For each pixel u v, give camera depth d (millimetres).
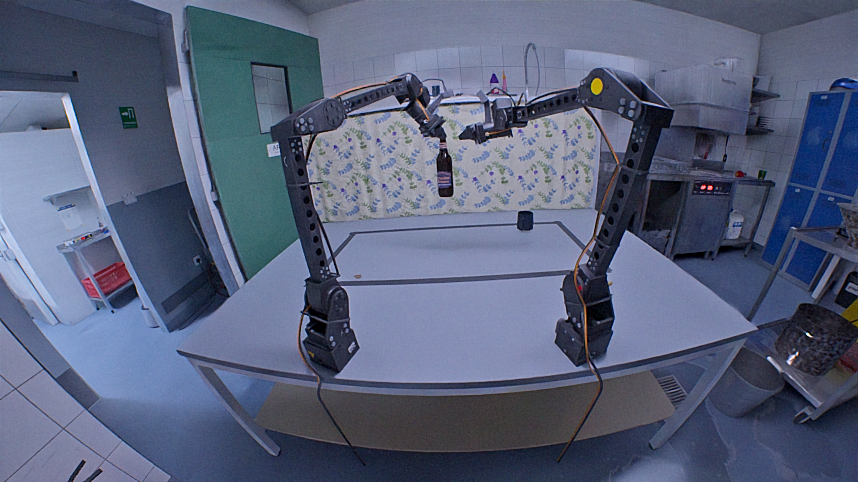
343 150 1425
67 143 1552
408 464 892
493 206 1514
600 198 1795
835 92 829
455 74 2102
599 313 504
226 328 685
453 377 518
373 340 639
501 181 1457
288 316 743
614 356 497
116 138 1177
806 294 1194
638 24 1679
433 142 1388
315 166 1474
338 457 915
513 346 580
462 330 651
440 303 765
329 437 809
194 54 808
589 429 740
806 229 638
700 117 1423
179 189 1829
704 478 565
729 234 1908
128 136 1271
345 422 873
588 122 1265
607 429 720
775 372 638
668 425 685
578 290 462
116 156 1198
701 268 1879
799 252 1289
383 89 623
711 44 1600
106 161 1126
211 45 870
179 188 1828
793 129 1374
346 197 1545
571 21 1777
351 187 1519
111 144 1146
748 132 1854
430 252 1088
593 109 1229
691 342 468
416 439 806
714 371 532
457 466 872
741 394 673
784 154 1520
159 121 1529
